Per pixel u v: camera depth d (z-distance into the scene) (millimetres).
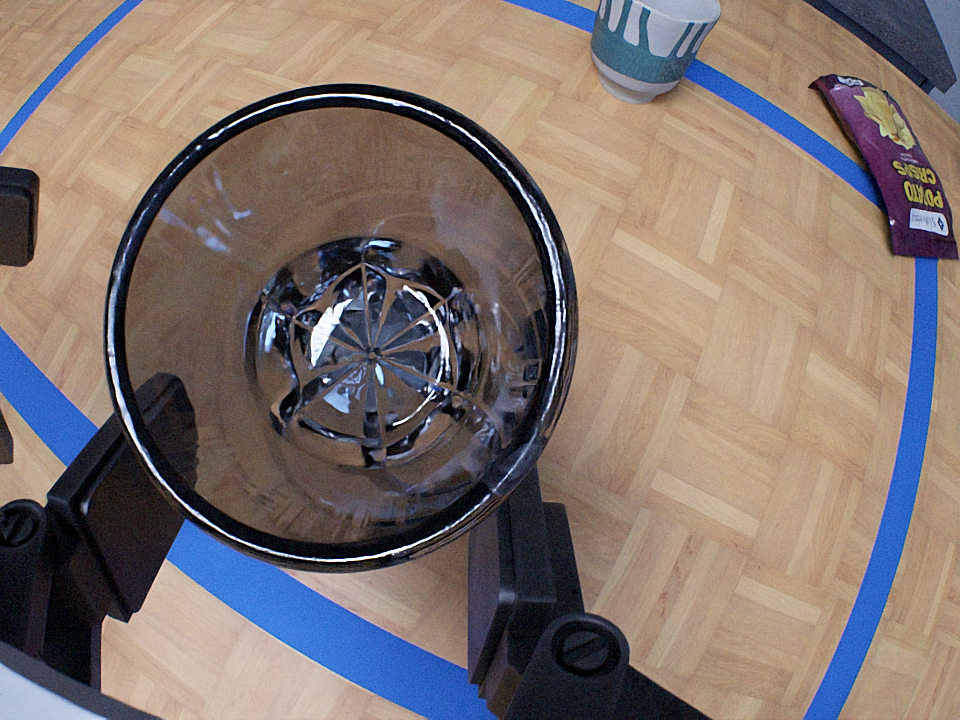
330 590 240
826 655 234
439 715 223
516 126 325
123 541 69
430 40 349
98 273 282
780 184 329
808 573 250
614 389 277
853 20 450
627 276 297
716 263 304
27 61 354
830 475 268
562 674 53
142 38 353
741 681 231
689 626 241
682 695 229
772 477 267
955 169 375
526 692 51
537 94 336
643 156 325
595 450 268
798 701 225
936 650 229
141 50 348
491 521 80
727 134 339
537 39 355
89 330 270
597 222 306
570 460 265
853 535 257
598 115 333
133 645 218
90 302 276
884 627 238
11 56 360
